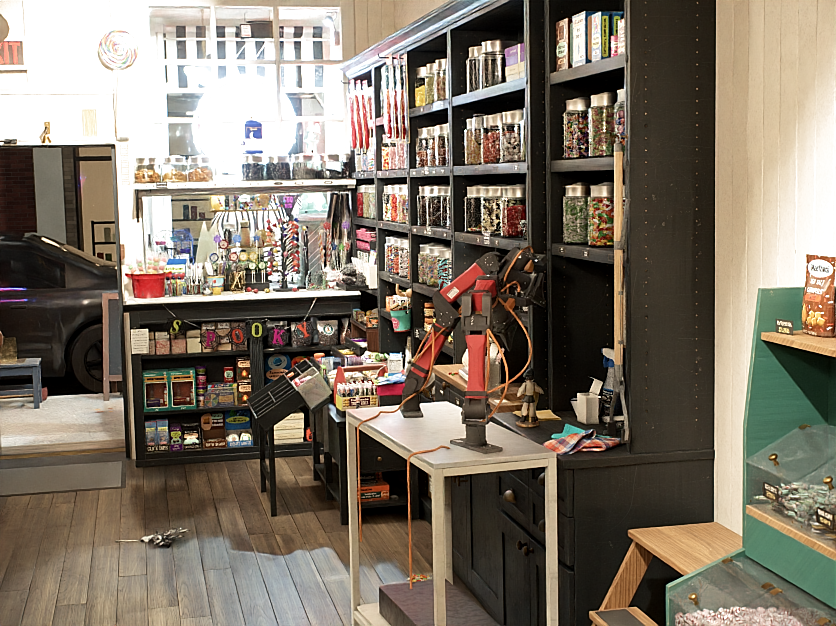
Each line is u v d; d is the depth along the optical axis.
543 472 4.086
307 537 6.386
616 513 3.906
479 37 5.688
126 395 8.297
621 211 3.826
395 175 6.979
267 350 8.197
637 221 3.826
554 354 4.610
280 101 8.276
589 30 4.174
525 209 5.013
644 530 3.775
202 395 8.189
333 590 5.550
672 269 3.866
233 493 7.328
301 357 8.432
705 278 3.893
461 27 5.577
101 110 8.079
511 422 4.450
